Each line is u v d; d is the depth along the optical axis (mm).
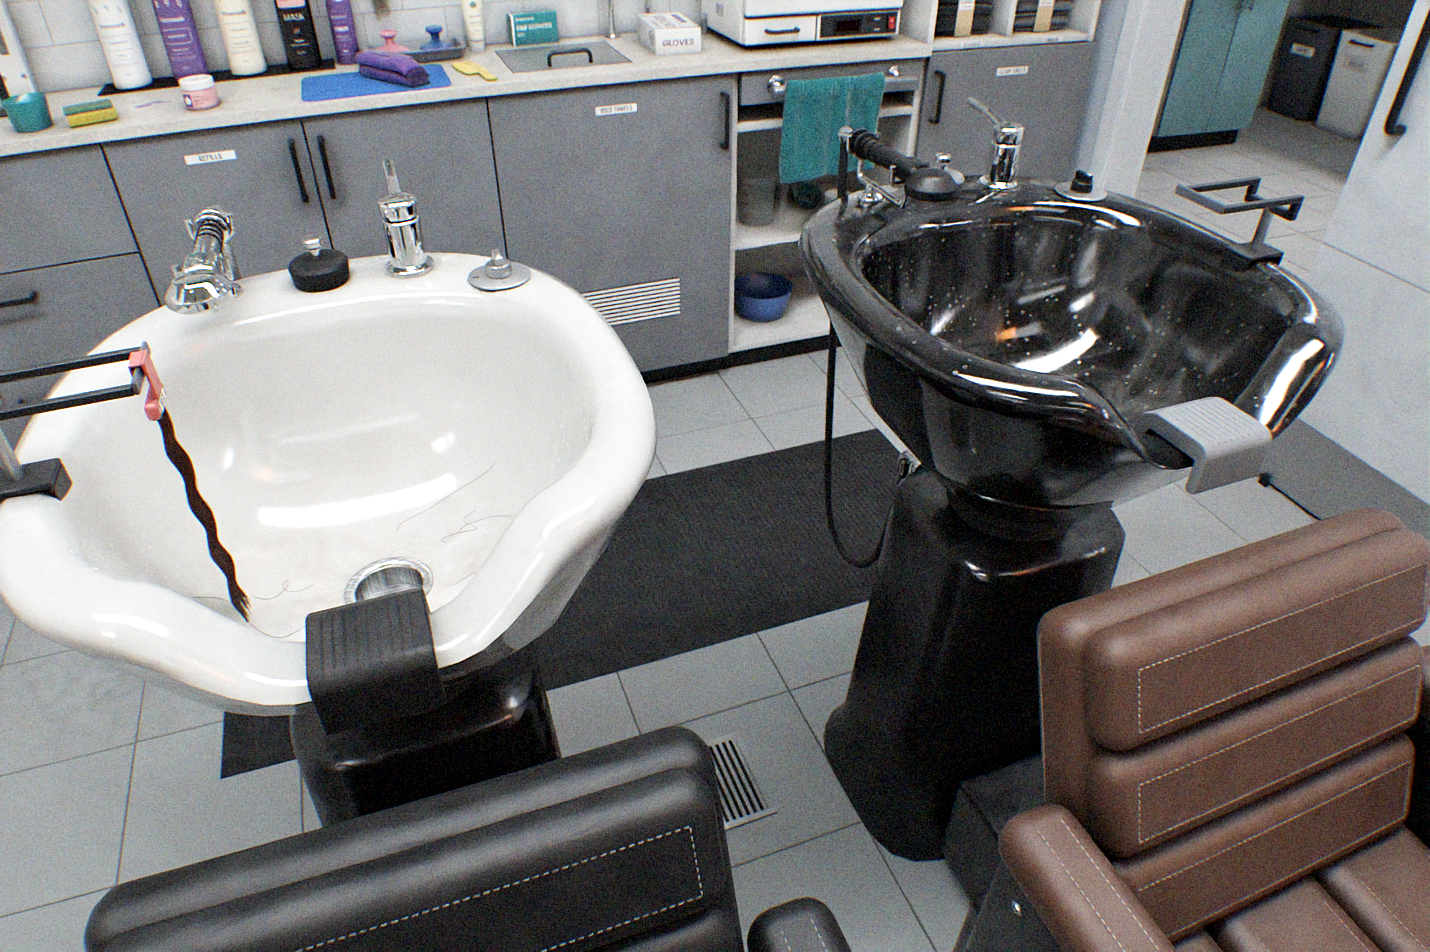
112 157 1793
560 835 649
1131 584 876
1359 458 2009
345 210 2024
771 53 2200
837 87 2193
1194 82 4229
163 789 1565
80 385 844
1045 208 1233
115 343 909
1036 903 799
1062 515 1044
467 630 691
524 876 636
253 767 1604
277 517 990
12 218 1787
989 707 1289
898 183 1123
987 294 1268
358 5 2146
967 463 965
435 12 2216
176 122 1790
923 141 2449
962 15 2352
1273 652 844
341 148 1946
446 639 689
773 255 2970
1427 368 1819
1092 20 2433
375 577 986
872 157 1170
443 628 698
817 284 1052
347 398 1025
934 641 1252
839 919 1389
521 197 2152
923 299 1233
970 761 1357
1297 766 892
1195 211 3818
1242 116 4457
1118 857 861
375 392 1033
